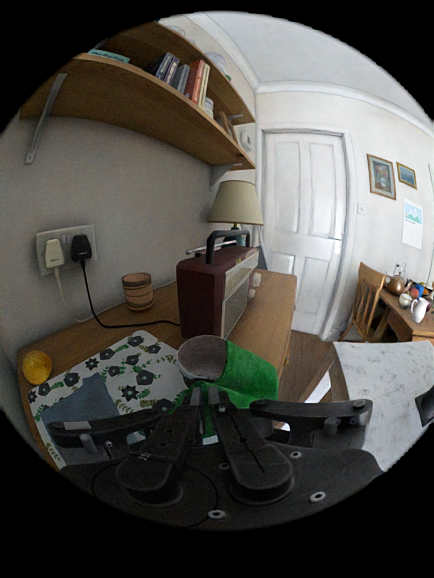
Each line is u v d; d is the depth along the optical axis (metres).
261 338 0.296
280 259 1.433
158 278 0.532
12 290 0.115
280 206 1.310
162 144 0.400
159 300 0.431
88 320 0.287
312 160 1.044
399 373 0.115
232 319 0.288
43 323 0.189
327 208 1.108
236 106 0.459
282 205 1.299
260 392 0.166
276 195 1.305
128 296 0.326
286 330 0.318
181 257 0.625
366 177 0.789
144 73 0.096
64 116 0.097
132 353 0.226
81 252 0.237
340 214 1.058
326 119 0.765
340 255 1.142
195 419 0.052
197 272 0.221
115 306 0.366
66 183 0.198
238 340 0.290
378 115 0.397
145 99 0.173
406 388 0.075
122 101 0.154
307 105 0.784
